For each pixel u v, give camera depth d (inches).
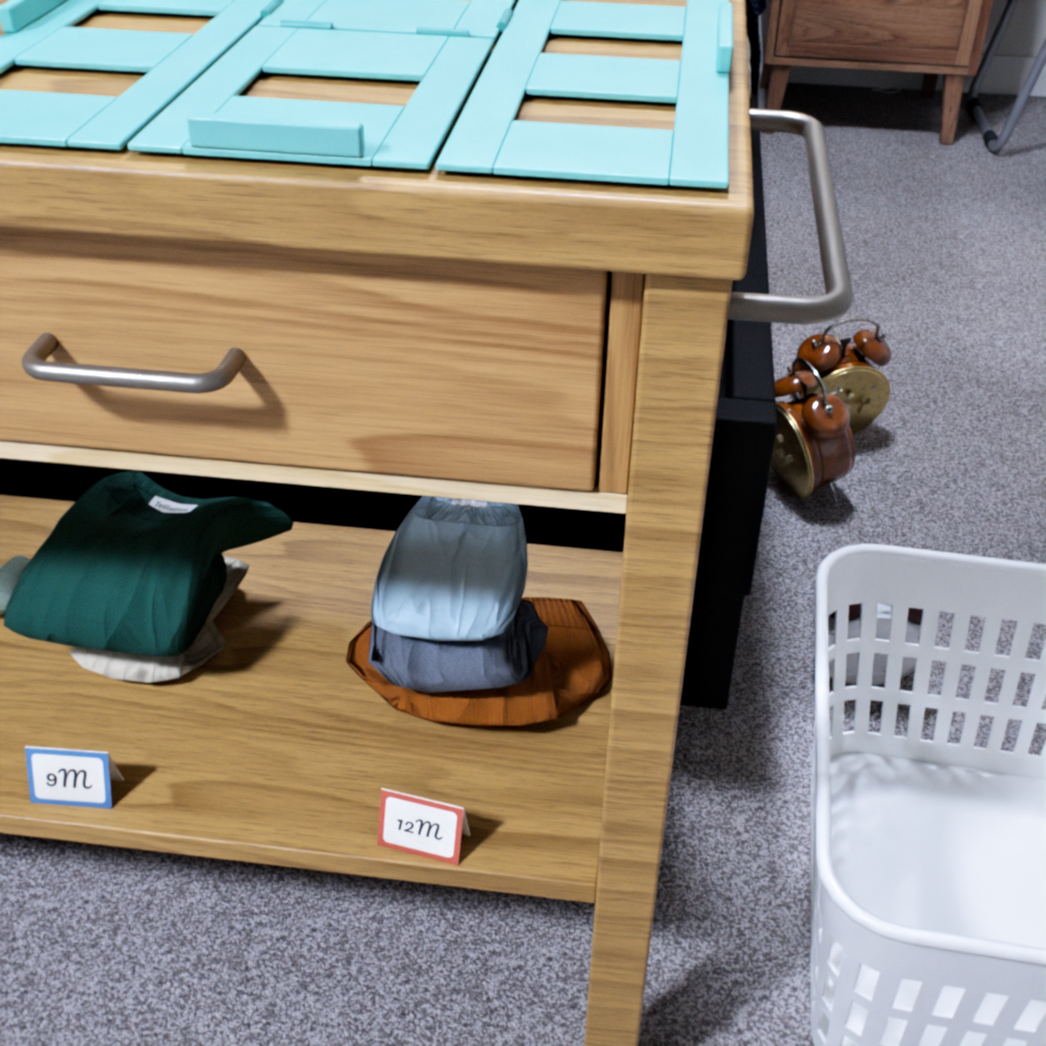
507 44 28.12
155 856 46.66
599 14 30.23
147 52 27.22
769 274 87.33
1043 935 44.34
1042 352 78.93
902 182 101.41
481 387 25.19
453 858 34.78
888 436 70.77
